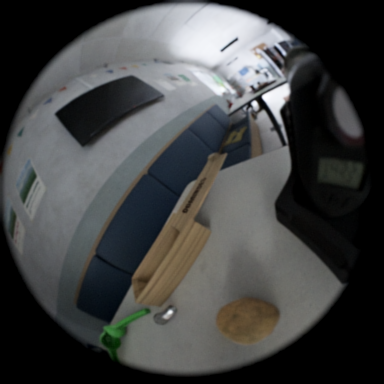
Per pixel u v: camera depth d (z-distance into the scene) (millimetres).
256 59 1696
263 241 87
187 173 828
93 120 451
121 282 408
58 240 275
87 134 430
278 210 74
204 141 1031
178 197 751
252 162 181
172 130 910
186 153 870
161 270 115
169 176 745
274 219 91
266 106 601
